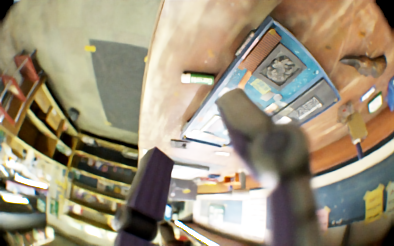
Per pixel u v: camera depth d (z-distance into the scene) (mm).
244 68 170
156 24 136
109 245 1820
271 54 138
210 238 793
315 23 92
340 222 218
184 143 435
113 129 2164
